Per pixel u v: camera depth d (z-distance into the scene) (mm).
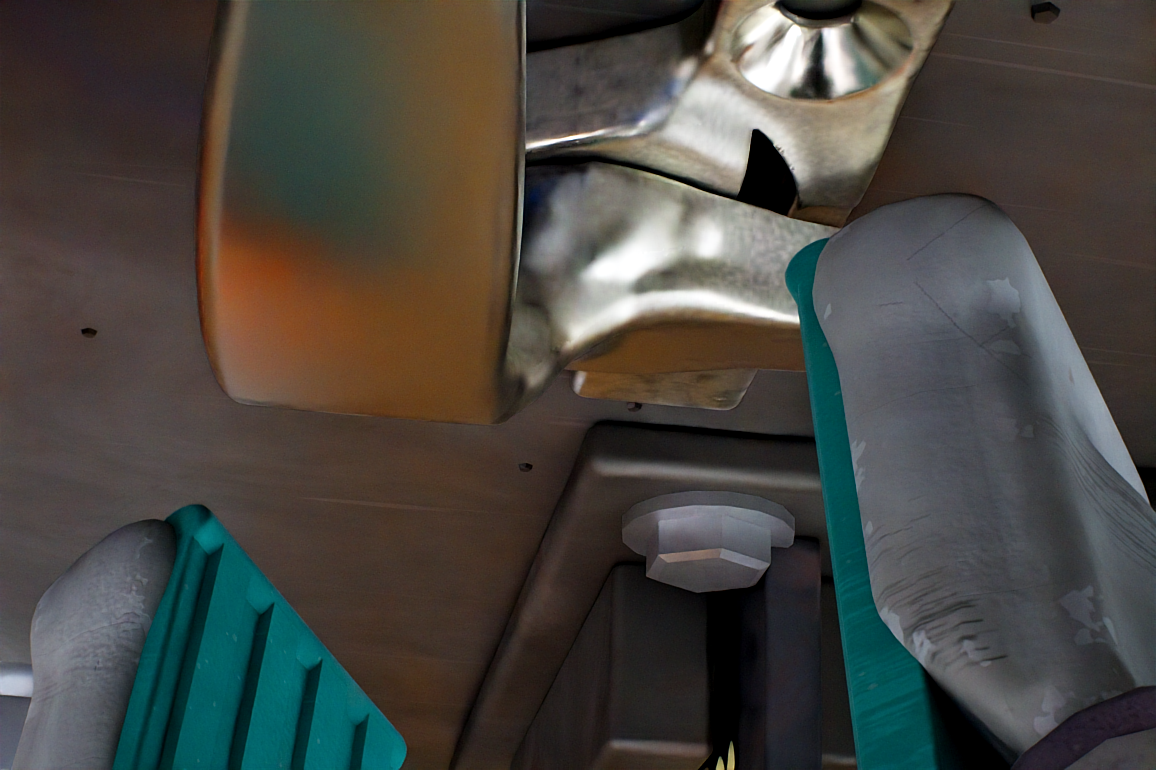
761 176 173
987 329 109
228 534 134
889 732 92
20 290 201
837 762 239
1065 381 114
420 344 143
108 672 124
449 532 256
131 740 119
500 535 256
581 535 238
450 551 262
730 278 162
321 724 136
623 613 242
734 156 159
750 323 163
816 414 110
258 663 132
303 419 227
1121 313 199
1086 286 194
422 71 122
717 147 158
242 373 147
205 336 144
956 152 174
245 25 119
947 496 100
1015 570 95
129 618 127
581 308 158
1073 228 185
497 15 119
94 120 173
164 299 202
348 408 152
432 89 123
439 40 120
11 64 166
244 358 145
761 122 159
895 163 176
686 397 207
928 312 110
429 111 124
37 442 235
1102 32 157
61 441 235
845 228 119
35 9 159
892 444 104
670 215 159
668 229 159
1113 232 185
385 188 129
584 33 160
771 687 229
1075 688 89
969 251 112
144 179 182
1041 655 91
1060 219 183
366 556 264
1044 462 100
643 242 159
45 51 164
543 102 159
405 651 298
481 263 135
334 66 122
